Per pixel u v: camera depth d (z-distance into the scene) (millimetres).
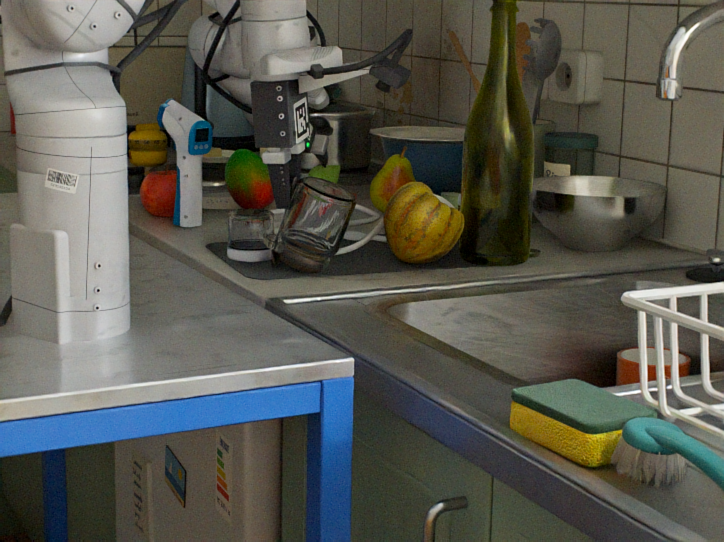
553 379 1487
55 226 1101
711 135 1616
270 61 1362
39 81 1108
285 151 1445
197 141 1724
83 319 1119
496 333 1446
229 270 1501
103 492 2128
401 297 1404
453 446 1032
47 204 1098
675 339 1031
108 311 1131
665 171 1700
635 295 1011
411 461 1143
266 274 1475
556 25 1722
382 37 2382
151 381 1013
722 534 811
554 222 1625
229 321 1198
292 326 1184
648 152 1728
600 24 1800
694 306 1481
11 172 2600
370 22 2420
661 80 1271
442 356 1190
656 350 976
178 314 1219
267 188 1861
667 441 868
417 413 1083
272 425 1470
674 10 1661
